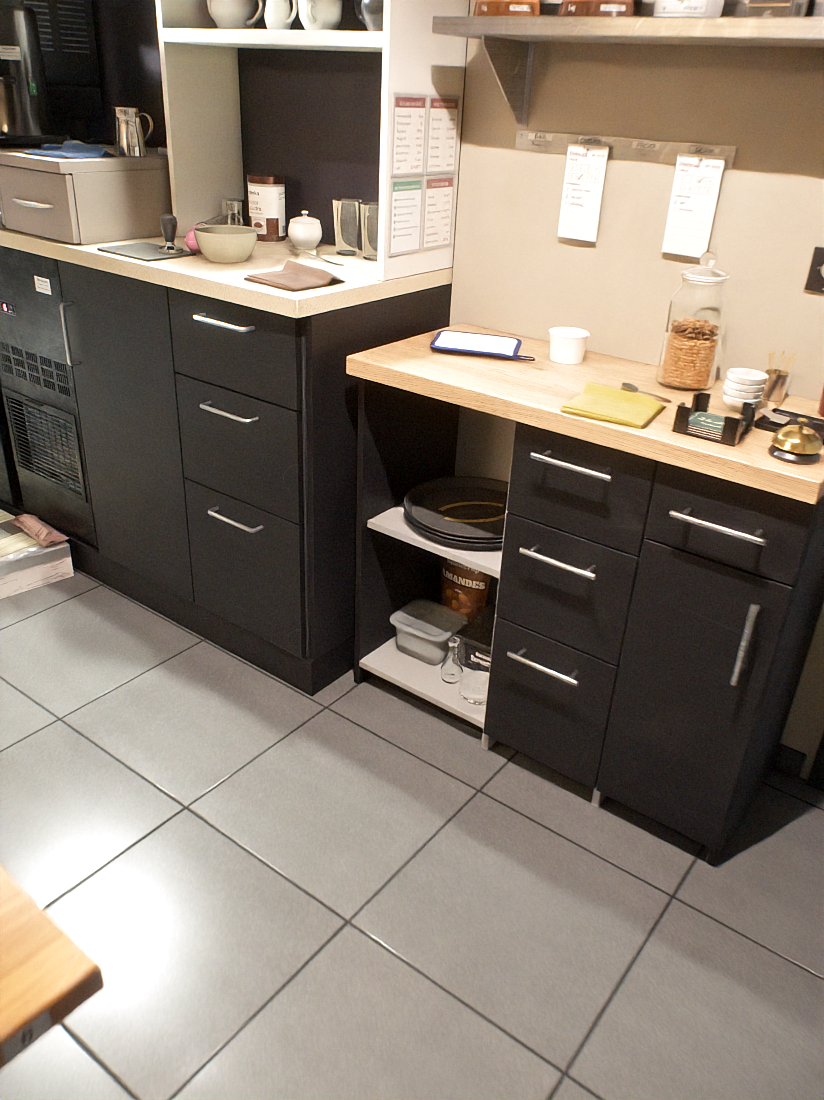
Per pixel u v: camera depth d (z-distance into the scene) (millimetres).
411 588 2405
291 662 2286
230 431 2088
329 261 2150
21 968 739
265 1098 1382
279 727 2173
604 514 1676
